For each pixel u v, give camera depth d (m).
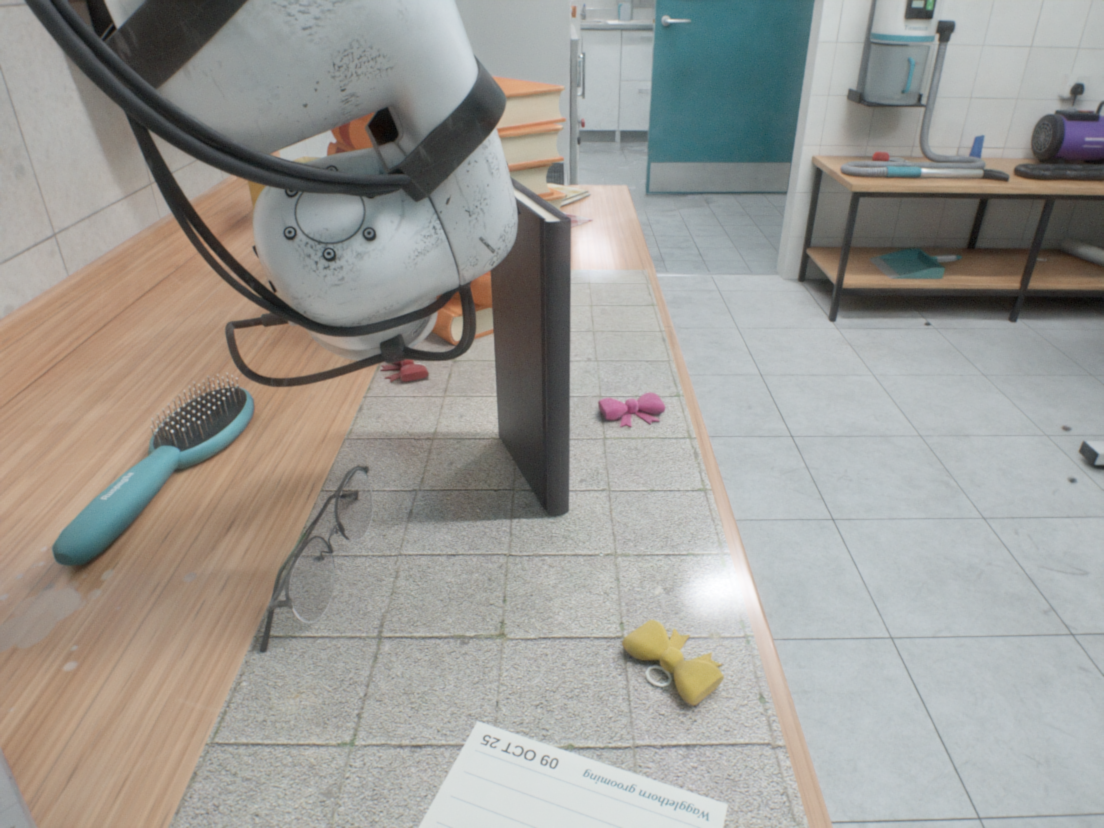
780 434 2.278
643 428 0.598
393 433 0.590
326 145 1.571
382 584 0.444
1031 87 3.028
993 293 2.964
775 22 4.269
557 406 0.458
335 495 0.482
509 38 2.037
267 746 0.349
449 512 0.504
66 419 0.608
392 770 0.339
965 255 3.260
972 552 1.812
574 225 1.079
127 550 0.470
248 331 0.760
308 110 0.288
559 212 0.415
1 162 0.644
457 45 0.300
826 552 1.812
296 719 0.362
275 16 0.261
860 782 1.290
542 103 0.697
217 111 0.276
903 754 1.337
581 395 0.644
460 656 0.397
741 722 0.362
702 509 0.508
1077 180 2.812
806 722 1.397
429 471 0.545
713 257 3.698
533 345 0.459
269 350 0.721
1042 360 2.728
